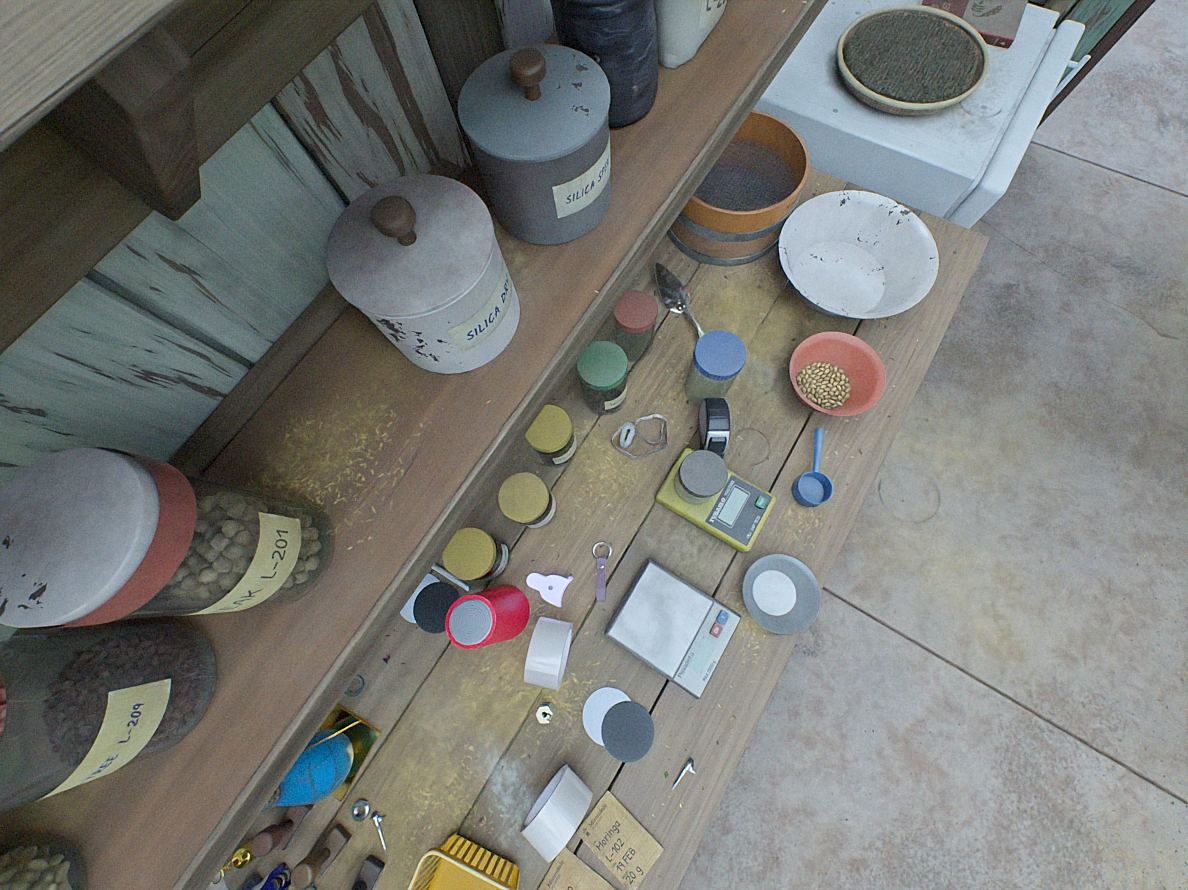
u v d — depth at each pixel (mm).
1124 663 1353
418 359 343
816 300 758
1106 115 1946
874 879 1236
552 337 367
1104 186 1843
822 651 1406
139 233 272
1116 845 1230
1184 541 1442
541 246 394
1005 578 1438
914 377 784
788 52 459
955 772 1297
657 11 419
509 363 362
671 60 441
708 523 689
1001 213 1832
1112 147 1896
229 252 319
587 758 645
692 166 392
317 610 315
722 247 826
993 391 1618
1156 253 1742
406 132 390
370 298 280
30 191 207
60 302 258
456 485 335
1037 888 1213
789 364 804
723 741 642
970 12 966
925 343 802
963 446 1567
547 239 385
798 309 833
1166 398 1578
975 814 1267
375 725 672
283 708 298
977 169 867
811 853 1261
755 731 1353
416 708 675
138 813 285
